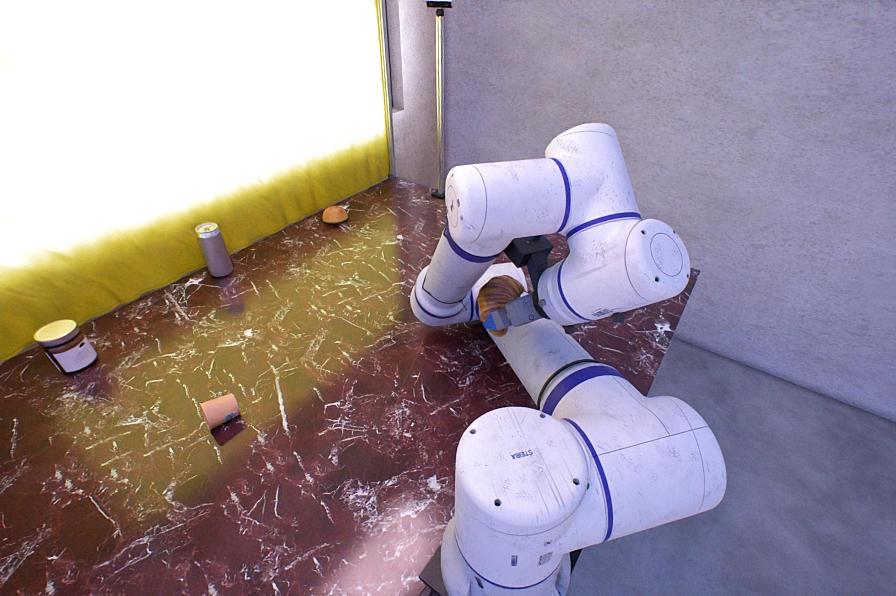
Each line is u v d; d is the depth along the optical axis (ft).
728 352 7.072
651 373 3.500
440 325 3.644
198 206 4.359
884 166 4.991
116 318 3.931
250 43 4.242
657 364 3.579
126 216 3.856
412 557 2.394
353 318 3.983
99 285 3.886
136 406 3.168
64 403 3.186
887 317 5.646
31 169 3.281
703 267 6.658
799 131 5.251
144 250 4.068
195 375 3.410
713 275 6.628
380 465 2.831
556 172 1.823
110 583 2.290
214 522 2.527
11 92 3.069
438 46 4.981
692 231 6.500
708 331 7.099
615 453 1.788
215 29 3.932
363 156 5.956
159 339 3.724
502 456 1.726
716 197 6.096
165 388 3.303
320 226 5.329
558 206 1.823
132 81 3.560
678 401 2.025
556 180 1.810
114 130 3.593
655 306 4.184
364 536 2.478
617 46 5.915
